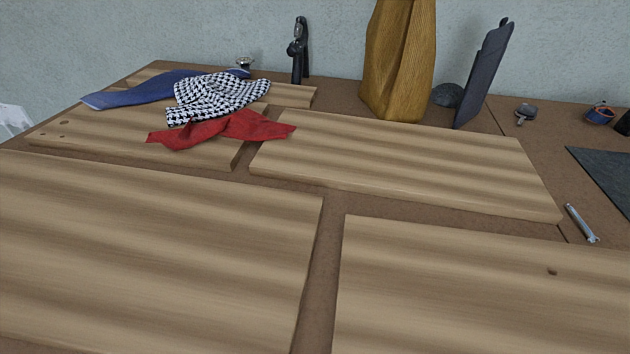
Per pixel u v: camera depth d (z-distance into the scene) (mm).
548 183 475
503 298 301
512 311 291
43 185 408
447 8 673
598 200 447
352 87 742
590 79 708
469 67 741
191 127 527
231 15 770
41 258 320
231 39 809
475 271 325
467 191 427
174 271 313
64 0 828
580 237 390
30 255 323
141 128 530
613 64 681
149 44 862
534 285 314
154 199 394
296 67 697
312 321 295
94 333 263
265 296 295
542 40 677
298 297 296
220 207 387
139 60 900
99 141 494
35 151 496
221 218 373
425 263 331
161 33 835
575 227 404
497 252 345
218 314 280
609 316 291
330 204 423
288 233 358
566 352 264
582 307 297
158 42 853
